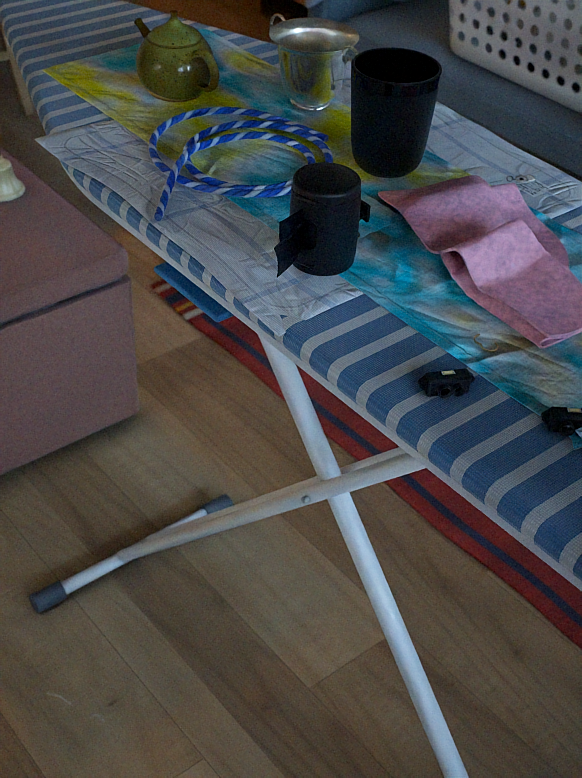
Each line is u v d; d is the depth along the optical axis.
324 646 1.718
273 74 1.204
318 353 0.825
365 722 1.615
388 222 0.968
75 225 1.900
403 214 0.948
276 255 0.852
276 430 2.107
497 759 1.577
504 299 0.864
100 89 1.158
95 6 1.342
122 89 1.159
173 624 1.739
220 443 2.072
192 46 1.108
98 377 1.964
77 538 1.872
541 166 1.065
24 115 3.099
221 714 1.616
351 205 0.857
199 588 1.798
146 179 1.013
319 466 1.236
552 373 0.811
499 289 0.882
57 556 1.839
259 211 0.975
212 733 1.590
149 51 1.109
